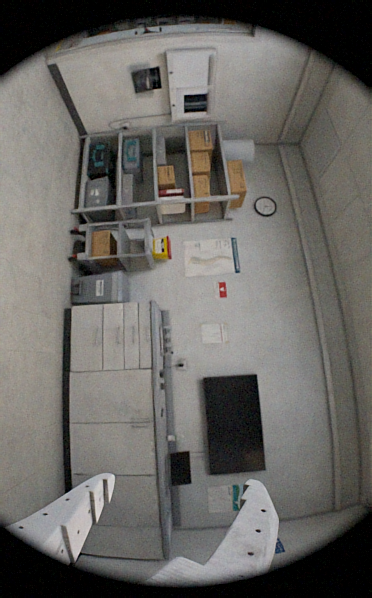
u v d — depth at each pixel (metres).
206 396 2.542
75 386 2.188
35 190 1.995
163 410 2.241
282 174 3.196
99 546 1.850
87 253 2.524
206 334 2.761
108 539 1.866
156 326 2.298
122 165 2.885
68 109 2.609
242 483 2.392
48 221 2.206
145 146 3.287
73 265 2.698
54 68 2.095
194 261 2.967
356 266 2.419
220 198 2.626
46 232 2.166
